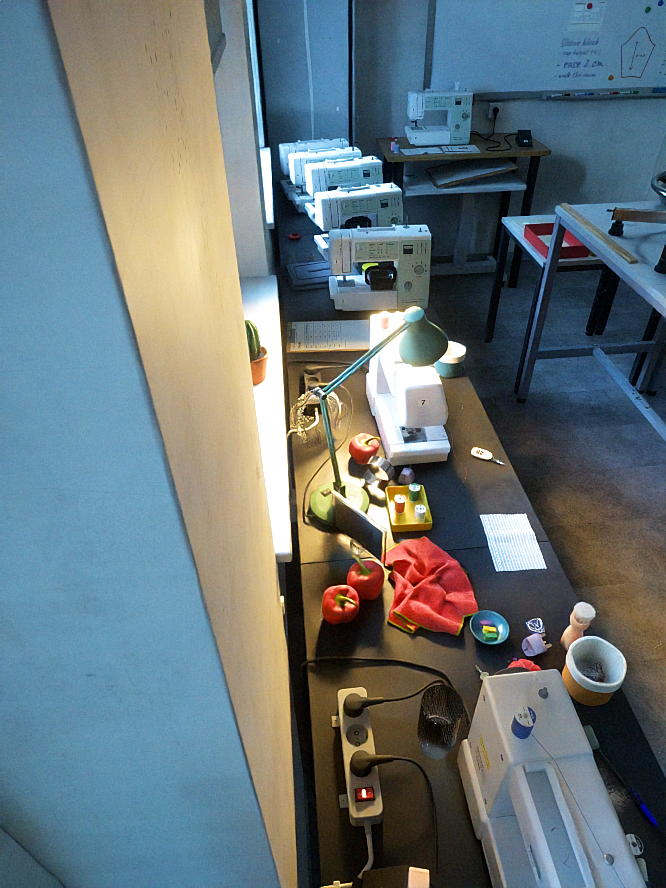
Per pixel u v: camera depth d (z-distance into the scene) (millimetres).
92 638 326
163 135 300
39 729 381
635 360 3142
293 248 2852
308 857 1498
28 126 169
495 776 838
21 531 269
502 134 3893
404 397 1454
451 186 3698
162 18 324
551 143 4020
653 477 2657
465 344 3576
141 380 226
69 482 253
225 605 391
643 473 2678
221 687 372
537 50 3635
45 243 190
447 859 927
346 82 3394
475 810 925
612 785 1006
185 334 319
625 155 4122
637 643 2024
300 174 3089
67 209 184
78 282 199
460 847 939
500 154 3560
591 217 2388
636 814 972
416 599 1276
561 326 3729
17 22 154
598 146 4065
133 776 438
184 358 311
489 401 3120
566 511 2503
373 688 1143
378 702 1064
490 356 3465
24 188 179
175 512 272
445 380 1959
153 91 283
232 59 1589
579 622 1140
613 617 2104
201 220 419
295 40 3241
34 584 292
